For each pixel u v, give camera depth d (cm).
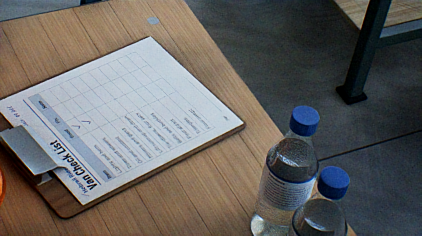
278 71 293.8
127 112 149.5
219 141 148.0
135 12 168.0
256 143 148.8
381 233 252.6
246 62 295.0
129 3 169.6
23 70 154.2
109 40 161.9
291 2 319.2
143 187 139.7
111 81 154.0
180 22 167.5
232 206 139.1
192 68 159.4
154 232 134.0
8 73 153.3
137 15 167.5
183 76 156.9
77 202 135.7
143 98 152.1
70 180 138.3
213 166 144.3
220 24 306.6
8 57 156.0
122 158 142.5
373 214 257.0
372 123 282.2
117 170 140.7
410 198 262.7
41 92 150.4
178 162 143.8
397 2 290.3
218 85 157.2
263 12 313.6
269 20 311.0
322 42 306.2
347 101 286.4
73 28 163.0
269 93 286.3
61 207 134.7
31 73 153.9
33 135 142.6
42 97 149.6
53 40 160.2
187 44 163.5
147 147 144.7
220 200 139.7
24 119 145.8
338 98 288.3
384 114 285.6
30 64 155.4
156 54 159.9
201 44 164.0
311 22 312.8
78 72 154.6
